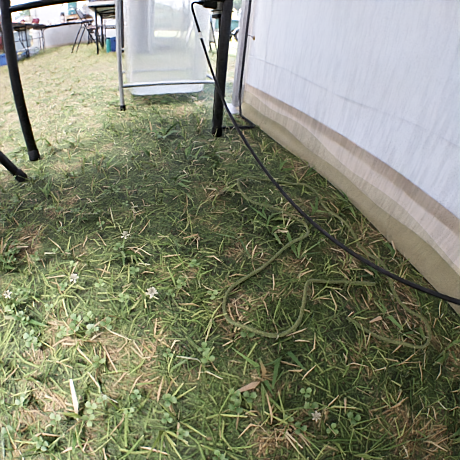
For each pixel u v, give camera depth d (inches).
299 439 8.86
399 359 11.72
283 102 30.42
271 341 12.42
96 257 15.37
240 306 13.88
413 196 17.42
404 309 14.25
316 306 14.20
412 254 17.70
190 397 10.01
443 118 13.81
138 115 36.07
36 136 29.31
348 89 20.92
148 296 13.63
